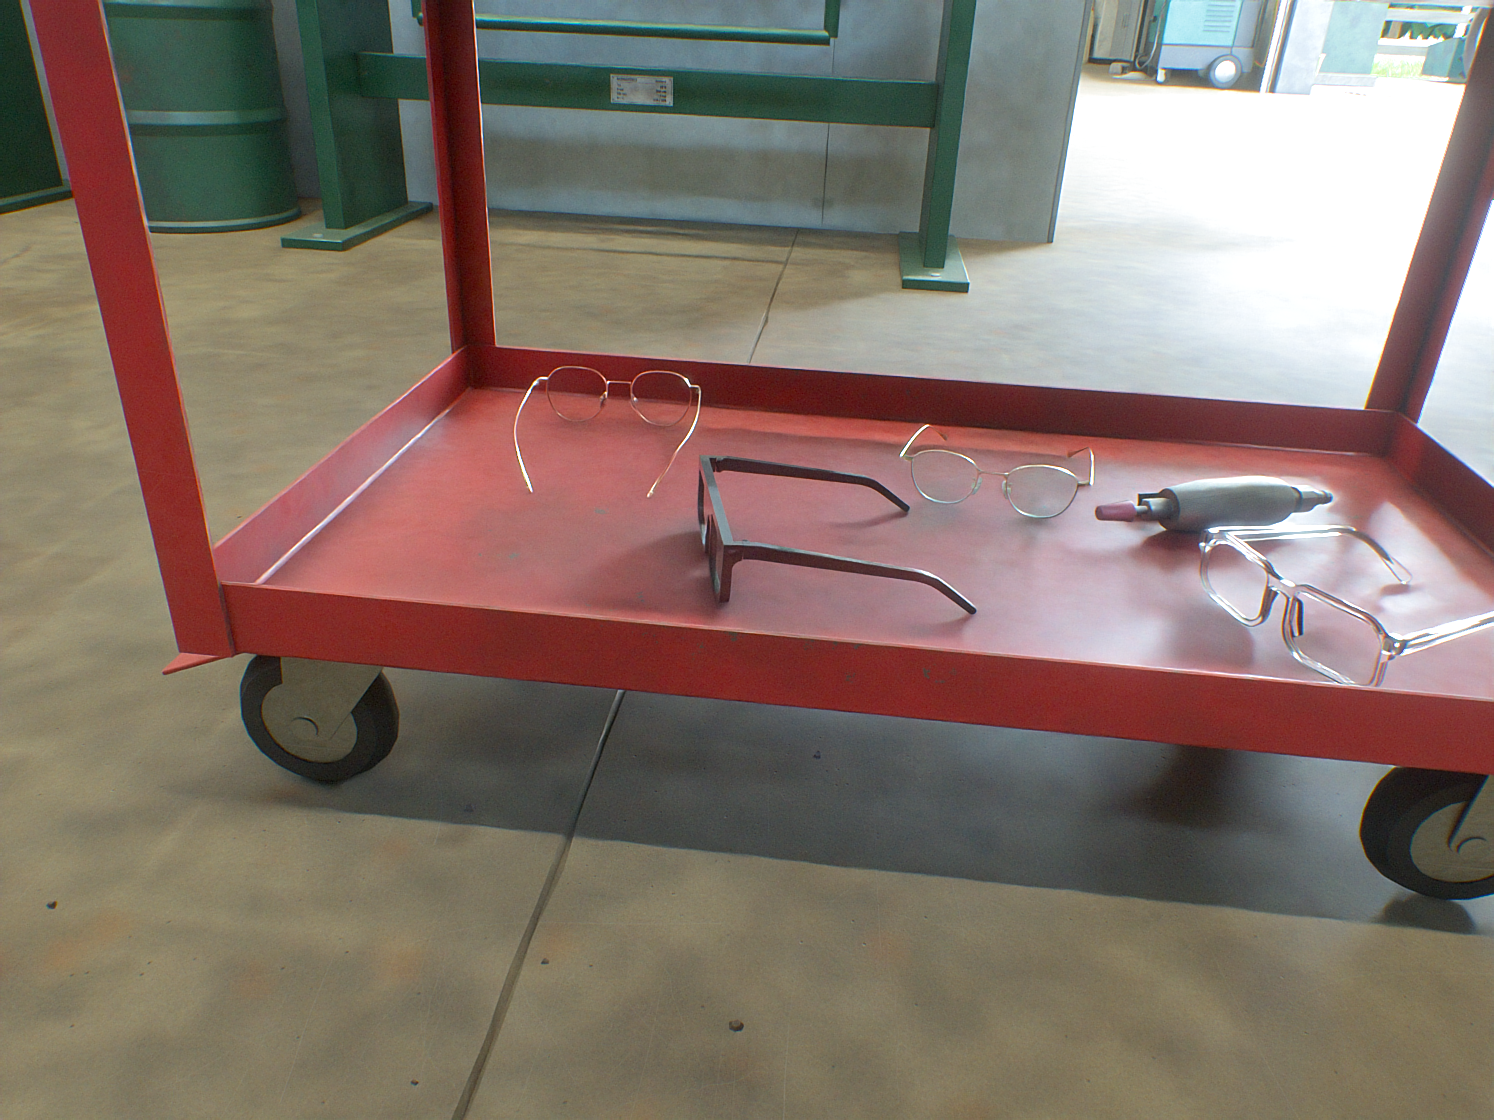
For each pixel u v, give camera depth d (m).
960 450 0.881
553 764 0.701
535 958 0.560
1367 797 0.706
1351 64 9.729
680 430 0.896
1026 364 1.552
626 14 2.283
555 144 2.416
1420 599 0.682
